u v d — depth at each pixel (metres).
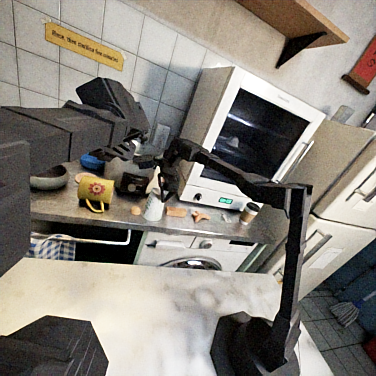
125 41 0.777
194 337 0.420
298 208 0.305
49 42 0.731
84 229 1.288
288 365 0.366
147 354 0.365
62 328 0.291
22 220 0.053
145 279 0.496
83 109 0.161
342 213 0.778
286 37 0.901
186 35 0.815
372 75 1.100
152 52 0.817
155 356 0.366
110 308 0.409
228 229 0.778
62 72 0.790
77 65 0.788
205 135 0.682
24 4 0.663
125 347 0.361
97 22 0.728
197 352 0.398
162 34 0.790
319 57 0.986
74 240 0.536
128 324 0.396
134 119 0.233
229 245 0.872
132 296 0.447
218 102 0.636
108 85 0.194
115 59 0.802
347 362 1.373
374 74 1.099
